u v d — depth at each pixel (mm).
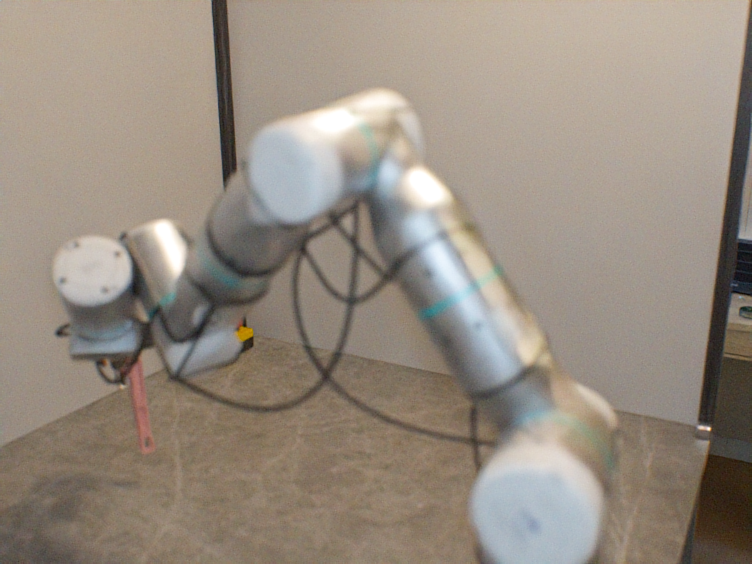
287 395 1806
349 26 1807
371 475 1456
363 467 1485
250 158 749
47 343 1646
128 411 1729
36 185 1571
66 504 1368
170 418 1694
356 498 1380
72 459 1523
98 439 1602
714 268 1543
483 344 751
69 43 1596
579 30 1555
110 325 1044
